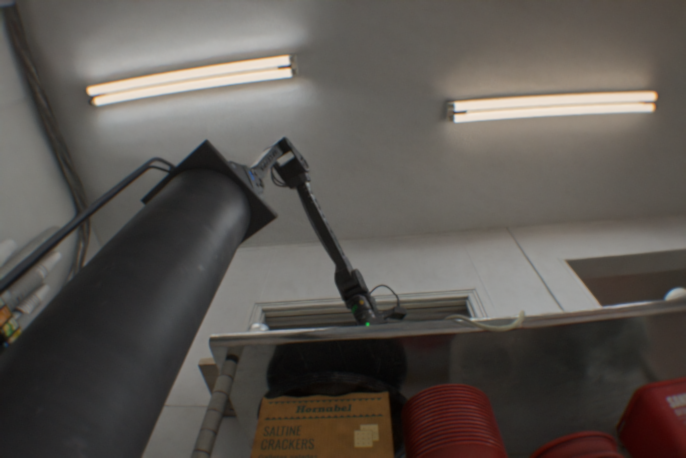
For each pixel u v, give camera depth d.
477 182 2.322
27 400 0.242
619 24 1.839
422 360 0.977
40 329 0.302
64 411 0.251
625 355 0.959
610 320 0.897
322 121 2.170
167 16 1.911
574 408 1.071
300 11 1.894
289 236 2.553
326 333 0.956
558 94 2.016
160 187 0.654
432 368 0.991
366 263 2.301
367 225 2.493
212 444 0.792
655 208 2.359
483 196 2.366
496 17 1.870
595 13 1.824
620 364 0.976
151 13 1.903
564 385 1.018
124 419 0.288
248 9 1.893
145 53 2.006
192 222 0.497
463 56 1.974
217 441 1.381
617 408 1.074
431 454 0.702
